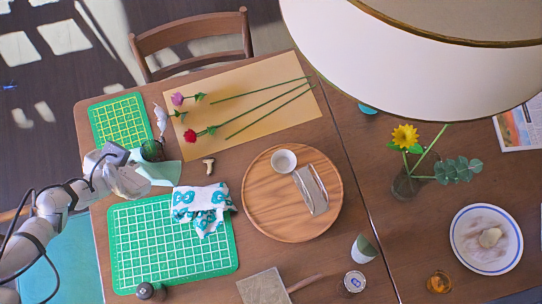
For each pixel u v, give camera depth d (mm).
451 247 1532
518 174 1613
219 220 1551
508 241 1531
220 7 2743
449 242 1537
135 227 1553
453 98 657
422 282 1496
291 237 1513
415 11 776
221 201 1518
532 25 766
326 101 1707
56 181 2396
